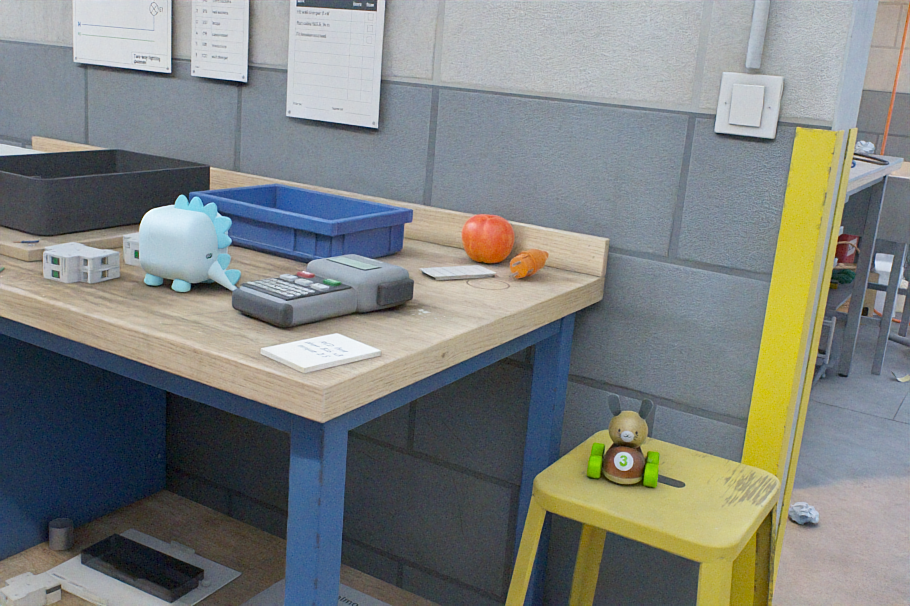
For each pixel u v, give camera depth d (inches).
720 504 49.41
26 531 73.31
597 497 49.11
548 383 60.81
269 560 74.63
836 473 119.19
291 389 38.78
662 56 56.88
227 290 50.48
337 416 39.05
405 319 47.78
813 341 59.03
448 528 71.29
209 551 75.24
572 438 64.50
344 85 68.53
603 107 59.32
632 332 60.86
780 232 54.84
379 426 73.02
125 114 81.69
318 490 41.14
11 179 56.23
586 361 62.90
